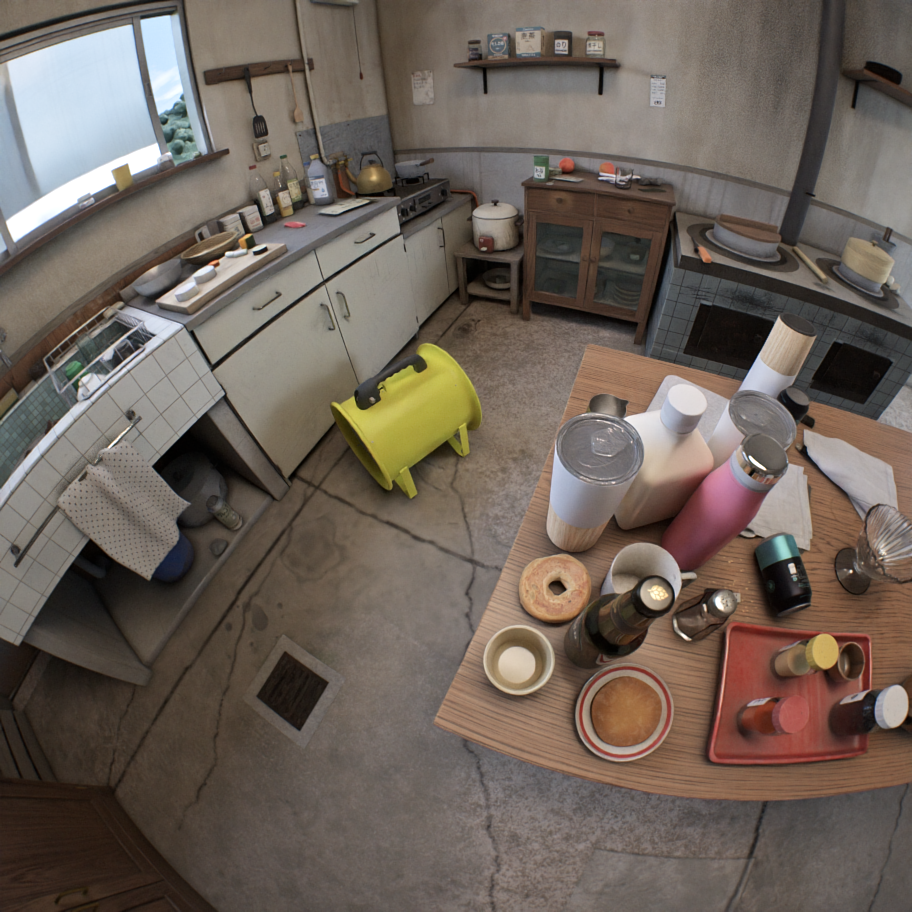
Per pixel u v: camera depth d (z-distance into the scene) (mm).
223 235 1157
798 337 469
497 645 334
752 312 1258
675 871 338
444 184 1890
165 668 736
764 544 377
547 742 276
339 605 985
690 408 322
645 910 257
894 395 1102
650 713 272
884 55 640
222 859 304
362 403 1060
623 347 1892
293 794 538
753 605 355
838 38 690
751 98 1170
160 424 742
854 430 539
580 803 552
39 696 431
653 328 1681
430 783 611
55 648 398
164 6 573
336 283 1290
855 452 490
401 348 1946
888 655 240
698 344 1450
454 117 1822
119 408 625
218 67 914
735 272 1195
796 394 481
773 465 267
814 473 485
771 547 366
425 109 1839
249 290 944
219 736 620
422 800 573
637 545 363
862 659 233
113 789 328
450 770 640
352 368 1512
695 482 374
